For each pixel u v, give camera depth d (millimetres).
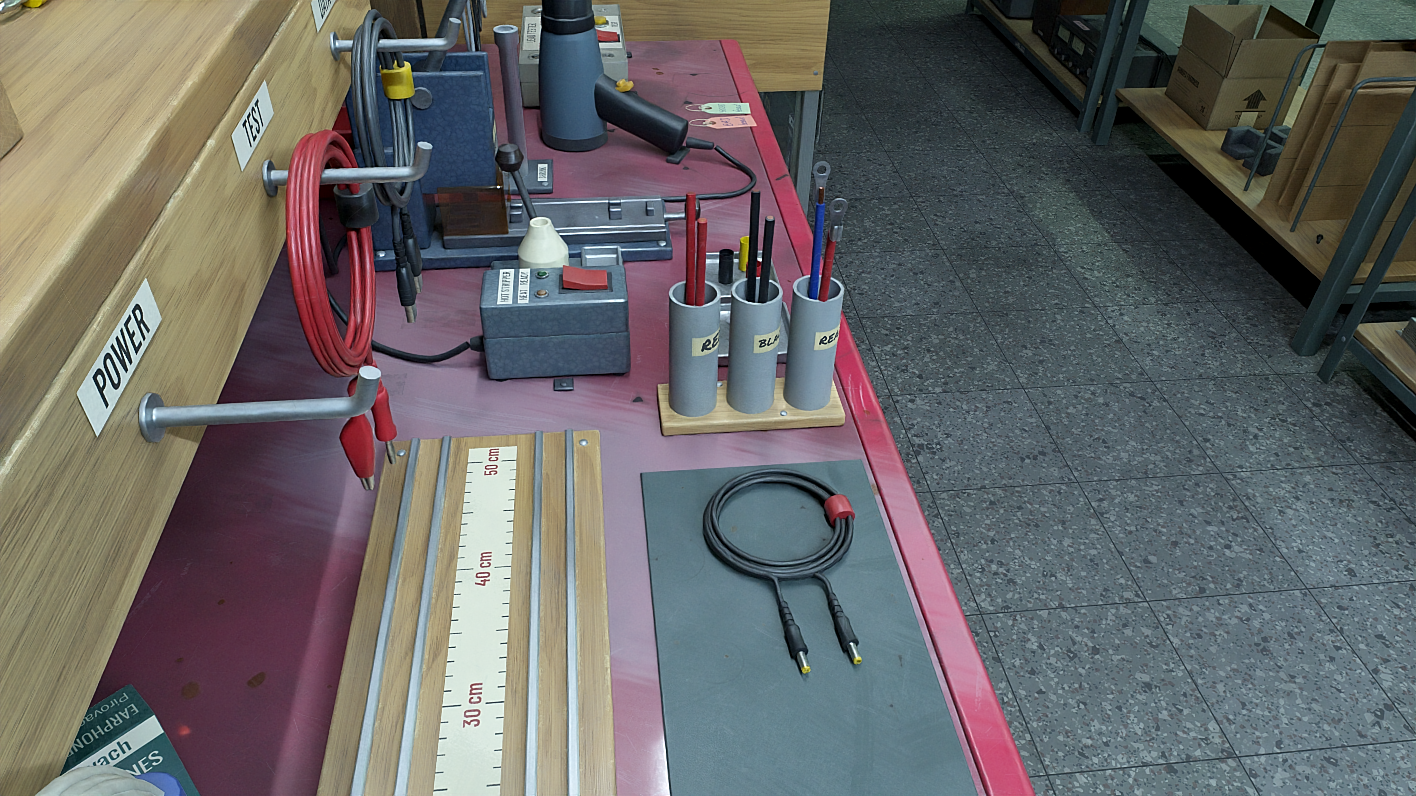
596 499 683
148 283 281
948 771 545
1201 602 1738
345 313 878
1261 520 1898
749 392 751
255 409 277
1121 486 1962
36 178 267
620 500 705
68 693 229
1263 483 1978
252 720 562
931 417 2115
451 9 833
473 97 861
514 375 800
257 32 387
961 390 2189
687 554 663
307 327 375
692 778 538
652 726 565
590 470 705
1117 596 1744
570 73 1083
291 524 680
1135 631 1686
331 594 634
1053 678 1608
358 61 482
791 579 640
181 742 551
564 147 1136
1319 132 2374
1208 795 1456
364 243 451
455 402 786
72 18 364
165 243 294
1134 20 2950
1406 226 1990
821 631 617
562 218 966
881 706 576
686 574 650
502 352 785
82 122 295
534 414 776
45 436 225
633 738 559
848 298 2467
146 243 282
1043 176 3016
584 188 1071
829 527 686
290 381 802
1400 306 2495
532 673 565
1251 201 2513
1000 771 548
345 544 667
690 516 691
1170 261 2641
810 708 574
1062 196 2917
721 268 912
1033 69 3707
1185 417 2134
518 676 570
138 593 631
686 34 1553
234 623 614
